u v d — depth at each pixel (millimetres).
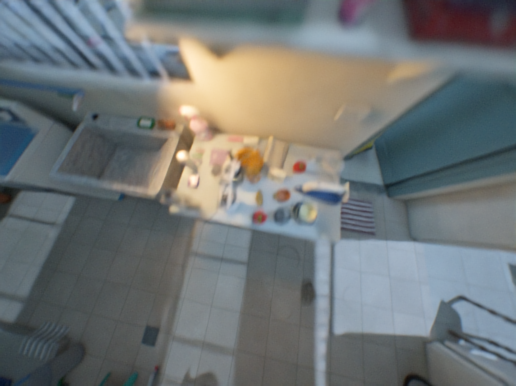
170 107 852
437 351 1162
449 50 256
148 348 1268
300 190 798
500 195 989
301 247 1489
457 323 1286
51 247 1525
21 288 1418
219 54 530
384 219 1558
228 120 870
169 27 287
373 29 276
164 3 279
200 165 900
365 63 477
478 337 1256
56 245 1531
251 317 1322
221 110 801
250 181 840
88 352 1266
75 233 1564
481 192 1076
